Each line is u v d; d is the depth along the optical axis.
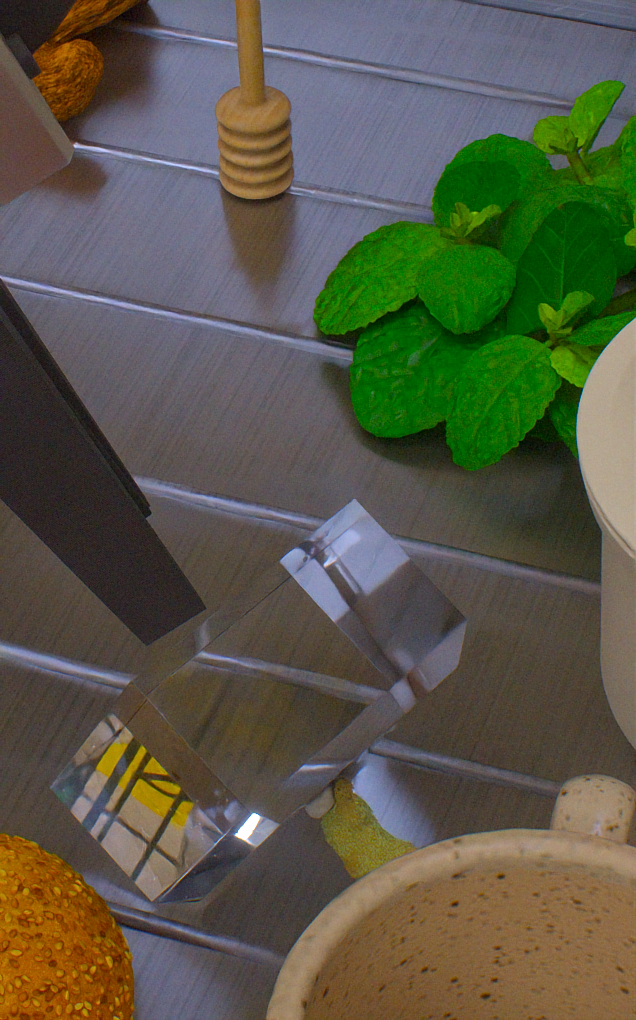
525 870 0.415
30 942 0.465
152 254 0.679
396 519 0.595
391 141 0.711
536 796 0.527
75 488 0.369
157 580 0.393
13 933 0.464
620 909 0.414
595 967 0.428
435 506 0.598
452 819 0.524
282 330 0.651
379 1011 0.429
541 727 0.542
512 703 0.548
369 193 0.693
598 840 0.412
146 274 0.673
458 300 0.613
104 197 0.700
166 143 0.718
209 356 0.646
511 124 0.713
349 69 0.738
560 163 0.697
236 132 0.682
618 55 0.736
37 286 0.669
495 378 0.598
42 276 0.675
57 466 0.364
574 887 0.416
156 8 0.772
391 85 0.732
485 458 0.594
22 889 0.474
